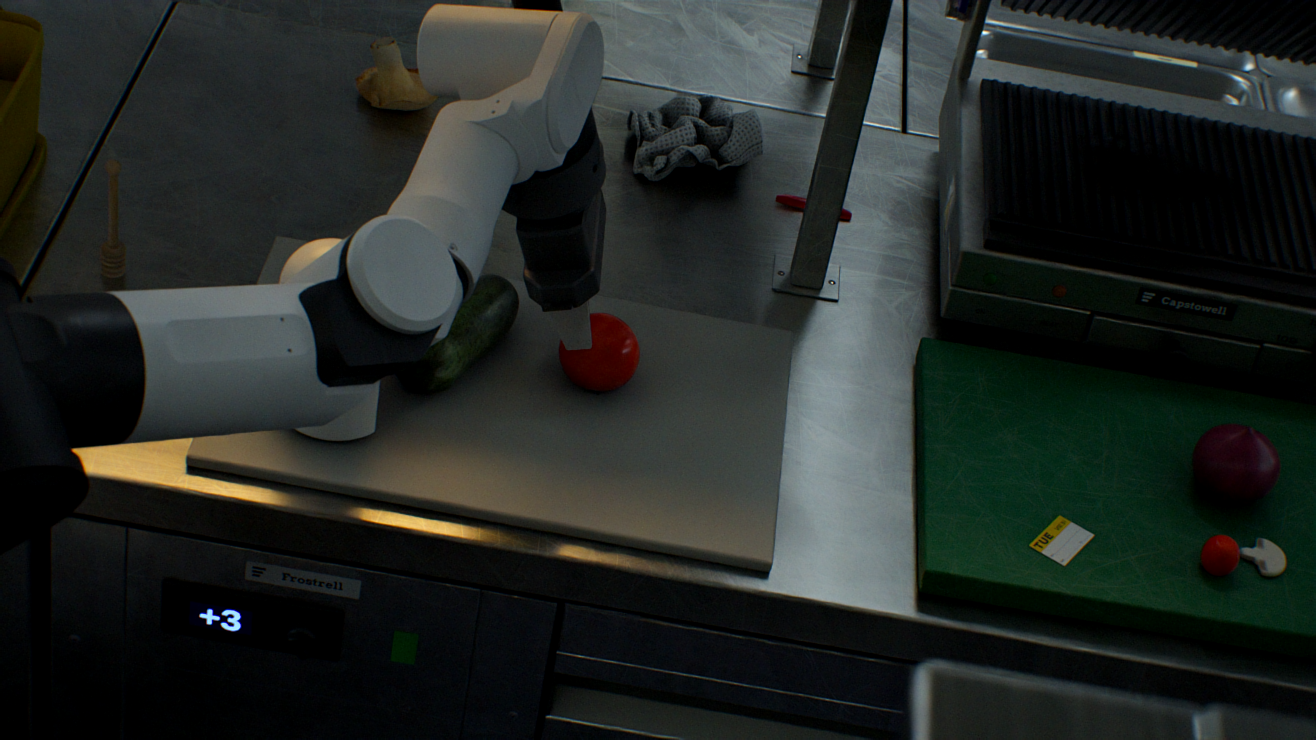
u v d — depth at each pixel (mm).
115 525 1823
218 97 2193
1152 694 1805
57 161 2072
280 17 2324
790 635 1800
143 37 2254
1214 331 2030
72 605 1878
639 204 2162
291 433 1817
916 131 2341
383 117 2210
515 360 1932
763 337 2011
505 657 1871
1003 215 2028
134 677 1921
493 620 1848
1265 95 2506
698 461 1867
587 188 1731
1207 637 1802
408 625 1859
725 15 2466
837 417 1959
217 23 2295
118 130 2125
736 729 1916
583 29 1639
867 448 1933
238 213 2054
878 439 1945
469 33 1653
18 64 2050
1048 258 2005
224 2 2328
